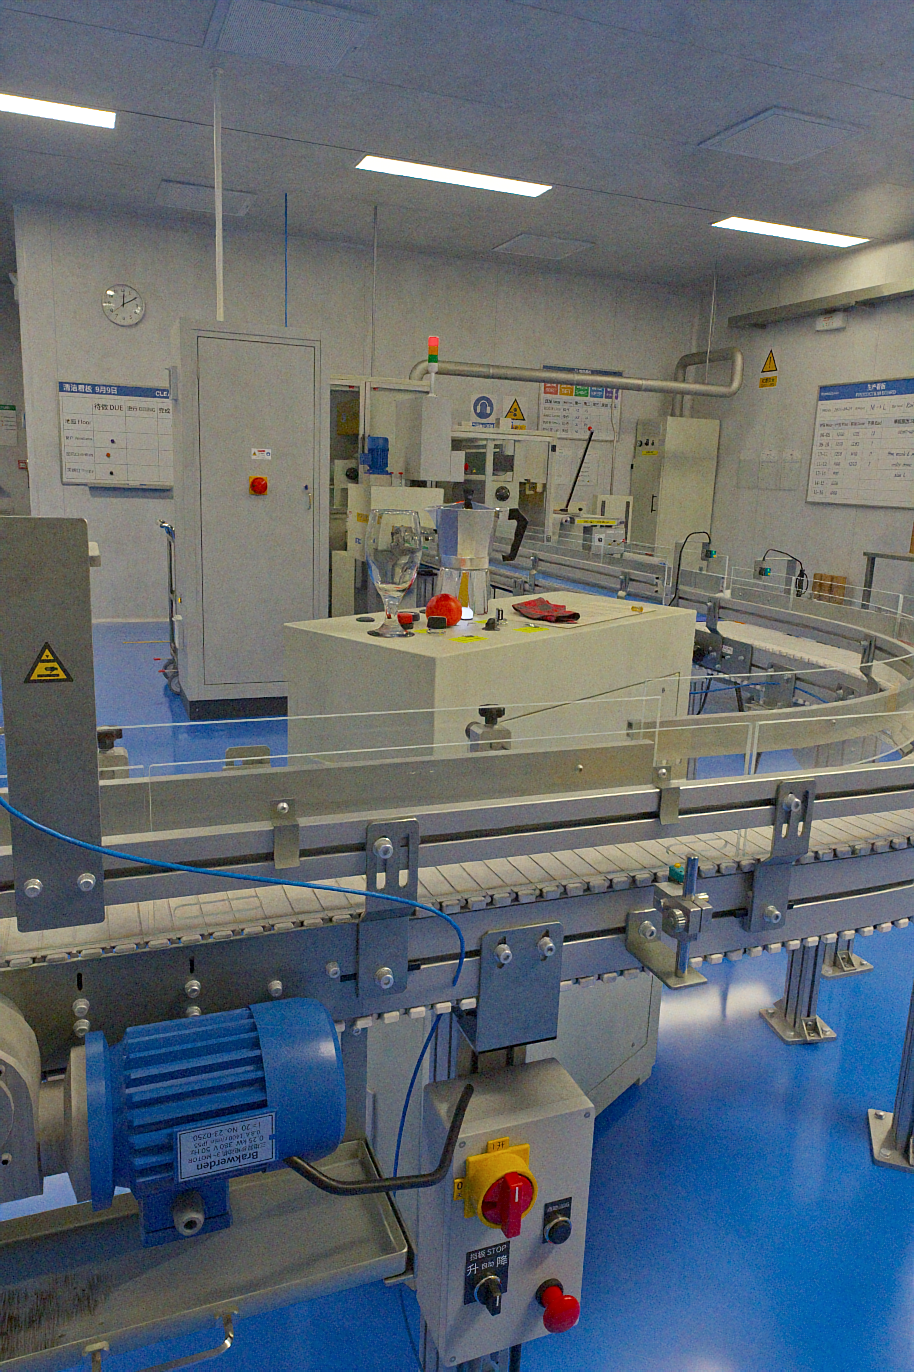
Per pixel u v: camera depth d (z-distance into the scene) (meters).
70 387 7.019
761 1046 2.155
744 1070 2.064
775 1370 1.366
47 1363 0.665
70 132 5.201
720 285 8.447
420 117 4.771
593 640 1.548
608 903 0.934
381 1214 0.823
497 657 1.355
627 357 8.642
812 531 7.561
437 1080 1.029
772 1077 2.044
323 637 1.386
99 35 3.998
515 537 1.618
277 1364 1.343
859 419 7.045
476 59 4.080
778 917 0.992
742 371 7.797
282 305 7.454
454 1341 0.938
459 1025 0.951
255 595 4.684
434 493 5.157
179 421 4.491
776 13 3.578
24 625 0.654
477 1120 0.912
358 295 7.651
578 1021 1.729
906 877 1.088
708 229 6.639
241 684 4.752
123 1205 0.809
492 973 0.896
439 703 1.273
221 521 4.549
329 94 4.526
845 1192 1.718
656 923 0.957
